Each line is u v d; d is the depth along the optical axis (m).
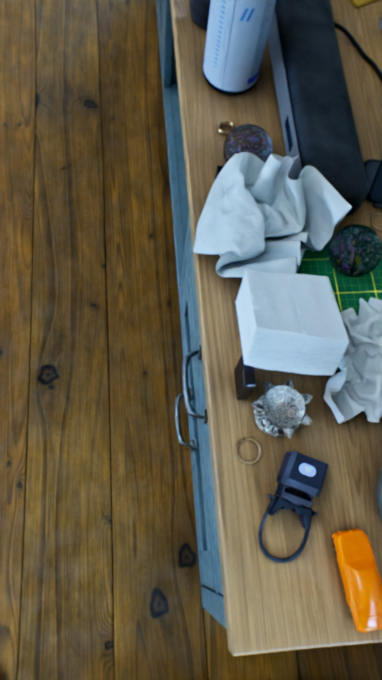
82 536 1.103
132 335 1.269
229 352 0.648
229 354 0.647
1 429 1.167
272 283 0.615
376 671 1.062
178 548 1.110
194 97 0.785
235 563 0.564
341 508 0.593
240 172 0.646
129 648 1.040
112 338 1.262
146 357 1.252
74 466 1.151
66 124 1.471
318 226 0.685
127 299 1.301
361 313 0.665
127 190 1.413
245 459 0.603
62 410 1.192
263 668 1.047
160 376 1.238
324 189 0.650
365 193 0.678
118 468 1.157
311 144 0.688
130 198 1.405
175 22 0.834
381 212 0.740
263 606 0.552
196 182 0.733
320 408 0.632
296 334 0.547
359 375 0.637
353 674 1.057
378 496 0.586
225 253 0.647
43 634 1.037
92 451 1.165
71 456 1.158
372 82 0.823
